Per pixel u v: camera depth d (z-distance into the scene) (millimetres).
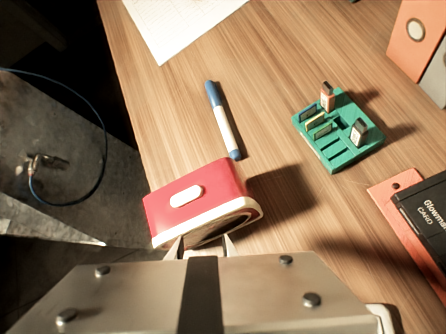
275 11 424
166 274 114
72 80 1764
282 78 382
